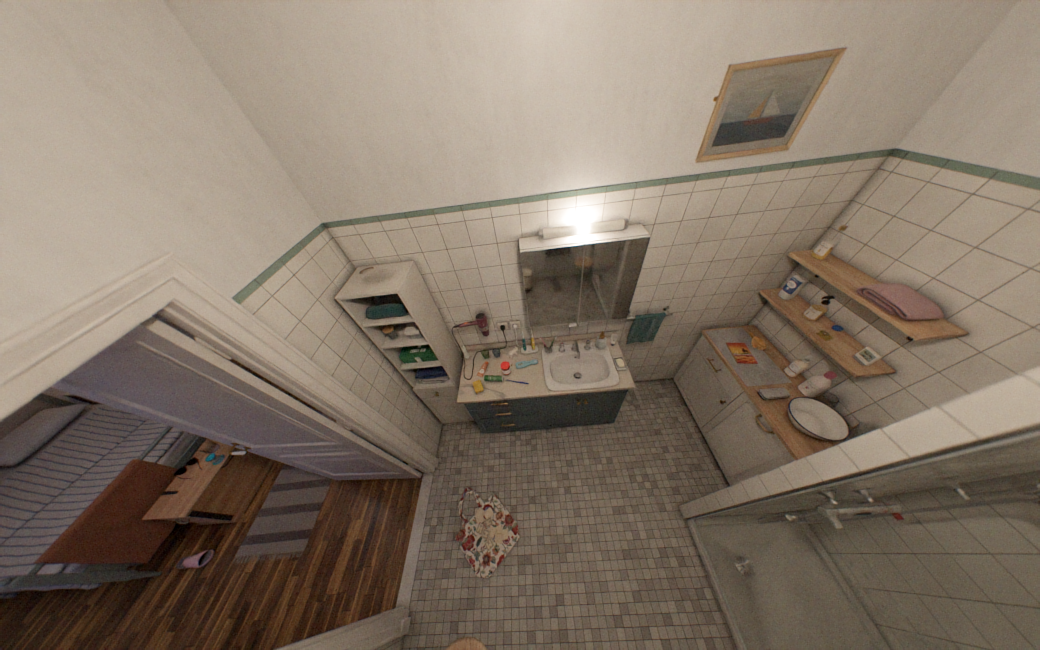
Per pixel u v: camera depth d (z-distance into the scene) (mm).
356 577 1859
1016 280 911
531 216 1336
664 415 2426
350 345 1429
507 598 1702
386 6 812
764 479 1134
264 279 1000
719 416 1964
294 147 1076
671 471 2104
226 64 892
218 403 1143
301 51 876
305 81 931
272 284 1031
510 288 1690
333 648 1129
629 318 1856
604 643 1528
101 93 650
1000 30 894
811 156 1179
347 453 1717
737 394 1761
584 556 1803
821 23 876
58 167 578
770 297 1668
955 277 1041
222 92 923
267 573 1931
